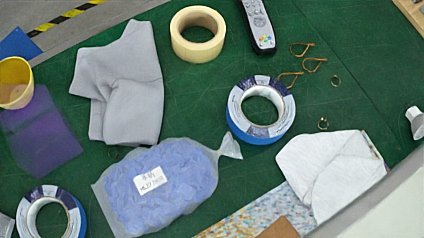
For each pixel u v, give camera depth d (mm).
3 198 603
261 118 688
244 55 736
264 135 634
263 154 662
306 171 647
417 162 307
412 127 673
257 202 629
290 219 620
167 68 716
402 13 813
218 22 704
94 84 681
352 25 783
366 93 721
